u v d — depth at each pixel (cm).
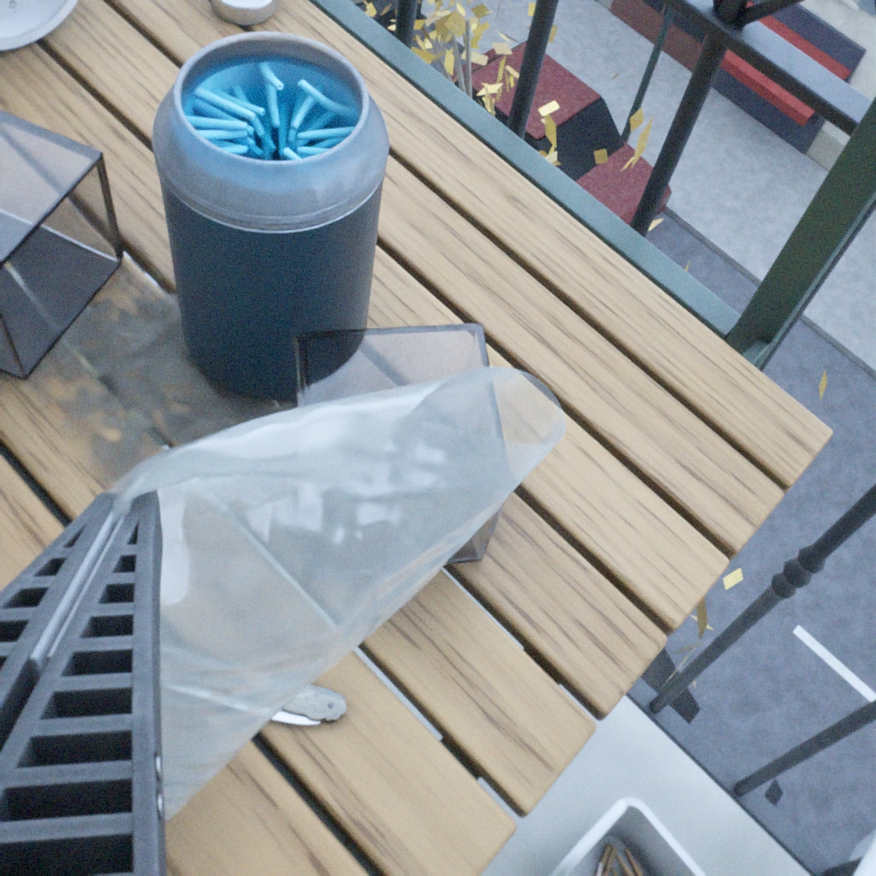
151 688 15.5
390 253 54.8
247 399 47.3
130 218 52.0
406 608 43.2
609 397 51.7
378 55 68.6
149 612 17.3
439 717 40.9
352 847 38.8
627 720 114.4
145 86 57.5
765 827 100.8
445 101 67.1
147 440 45.1
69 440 44.4
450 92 67.7
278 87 39.0
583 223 63.5
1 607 17.3
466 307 53.1
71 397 45.6
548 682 42.6
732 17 52.9
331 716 39.5
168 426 45.7
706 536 48.9
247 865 36.5
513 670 42.6
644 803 109.6
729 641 87.1
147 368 47.1
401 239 54.9
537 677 42.6
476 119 66.7
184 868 36.1
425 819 38.6
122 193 52.8
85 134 54.5
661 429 51.2
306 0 64.7
